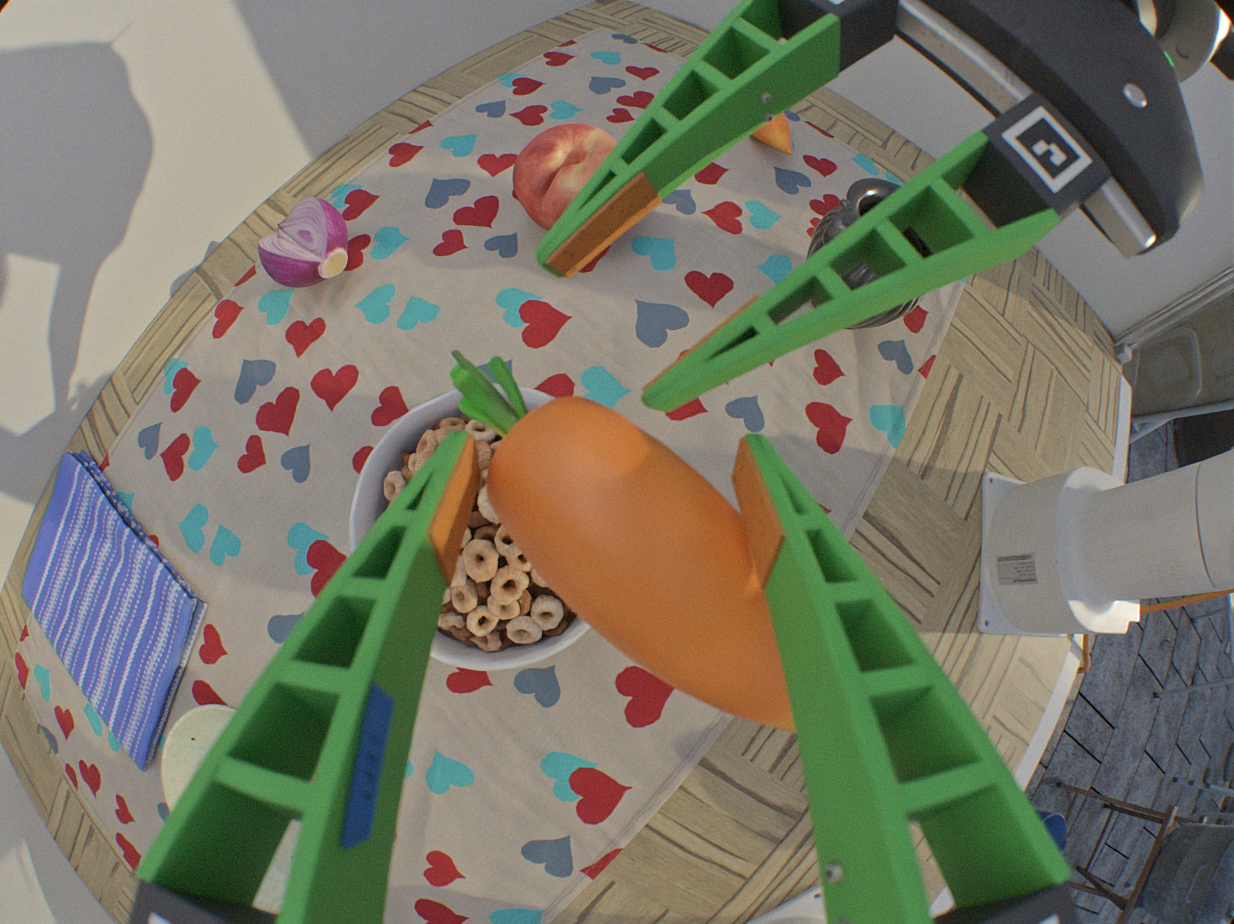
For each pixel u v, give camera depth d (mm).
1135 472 1277
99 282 228
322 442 285
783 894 231
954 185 74
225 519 267
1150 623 1117
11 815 134
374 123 366
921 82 346
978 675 275
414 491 79
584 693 261
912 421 320
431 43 349
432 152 355
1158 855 455
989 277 371
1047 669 278
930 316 346
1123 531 184
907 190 68
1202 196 180
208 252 316
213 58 193
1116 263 321
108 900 161
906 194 69
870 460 308
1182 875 336
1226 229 174
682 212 350
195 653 242
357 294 314
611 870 233
